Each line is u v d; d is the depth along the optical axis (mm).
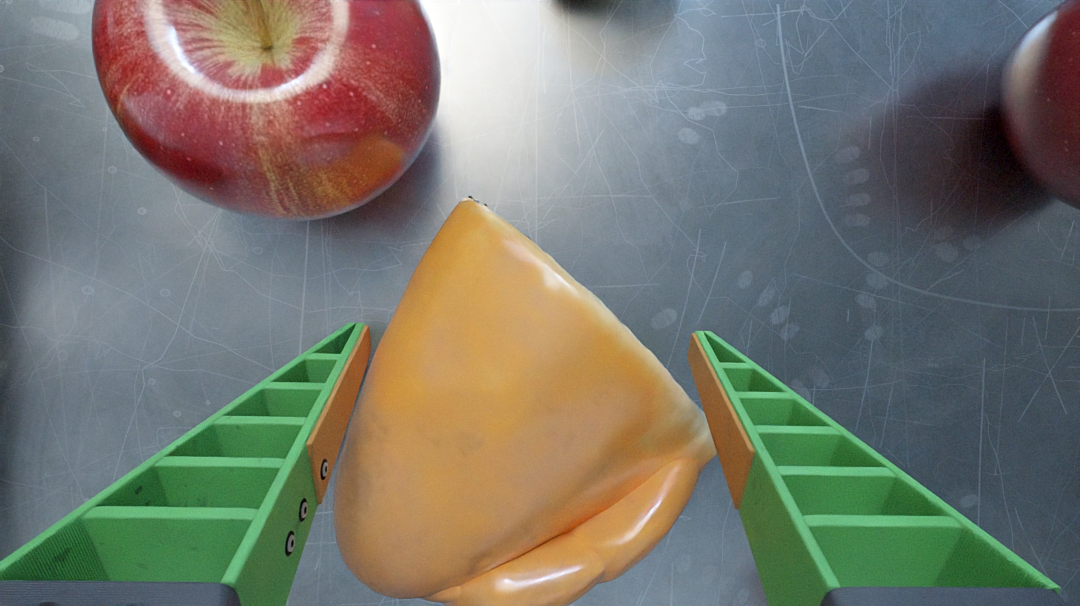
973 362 223
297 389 144
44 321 188
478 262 156
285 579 117
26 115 188
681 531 210
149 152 137
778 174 215
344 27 133
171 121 129
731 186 213
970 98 224
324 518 197
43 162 188
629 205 209
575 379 152
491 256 156
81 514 107
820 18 218
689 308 211
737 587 212
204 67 129
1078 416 228
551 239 206
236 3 137
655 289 210
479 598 167
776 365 215
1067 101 173
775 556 119
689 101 212
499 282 154
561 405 152
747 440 134
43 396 187
